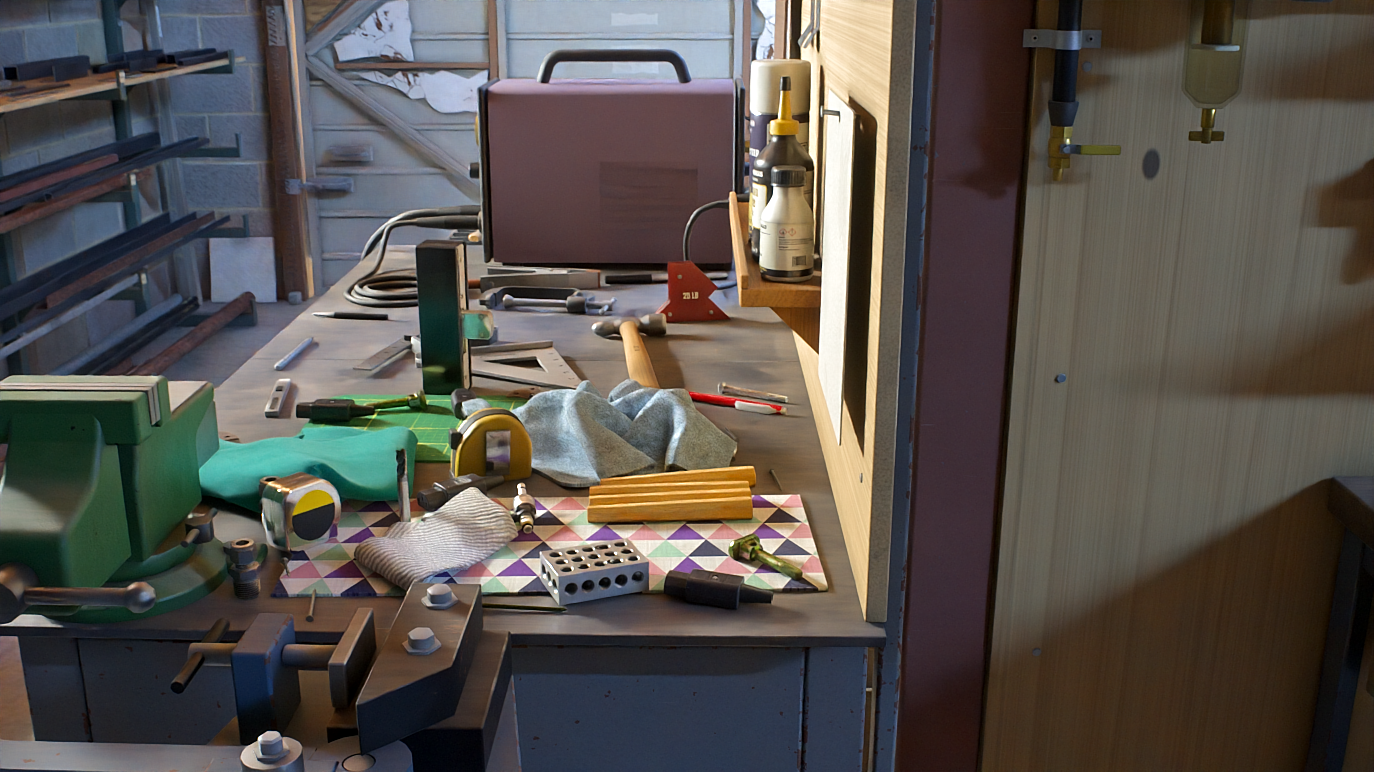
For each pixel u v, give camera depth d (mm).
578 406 1371
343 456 1316
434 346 1588
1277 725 1439
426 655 864
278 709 890
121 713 1106
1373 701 1429
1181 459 1353
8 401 985
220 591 1101
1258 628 1406
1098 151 1219
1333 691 1377
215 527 1227
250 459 1293
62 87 3986
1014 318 1324
